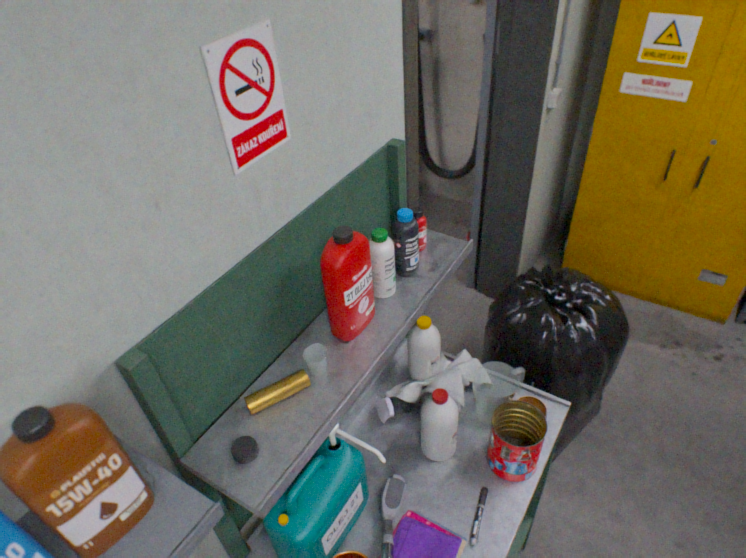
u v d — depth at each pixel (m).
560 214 3.594
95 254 0.722
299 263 1.090
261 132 0.914
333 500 1.124
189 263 0.873
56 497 0.606
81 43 0.620
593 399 2.074
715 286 2.780
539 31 2.141
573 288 2.014
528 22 2.143
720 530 2.095
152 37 0.693
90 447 0.618
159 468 0.795
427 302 1.183
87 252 0.711
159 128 0.745
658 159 2.556
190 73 0.759
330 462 1.170
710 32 2.157
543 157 2.705
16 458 0.568
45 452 0.575
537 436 1.348
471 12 3.116
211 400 0.986
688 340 2.836
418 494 1.322
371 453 1.415
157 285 0.830
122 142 0.704
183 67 0.747
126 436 0.875
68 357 0.736
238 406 0.994
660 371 2.693
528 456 1.255
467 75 3.359
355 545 1.238
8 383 0.675
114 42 0.653
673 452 2.356
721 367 2.690
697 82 2.283
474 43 3.215
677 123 2.419
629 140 2.575
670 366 2.713
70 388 0.755
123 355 0.782
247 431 0.952
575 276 2.053
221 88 0.811
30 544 0.602
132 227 0.758
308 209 1.057
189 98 0.771
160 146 0.755
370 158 1.198
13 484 0.568
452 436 1.325
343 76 1.067
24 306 0.661
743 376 2.641
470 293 3.207
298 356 1.079
